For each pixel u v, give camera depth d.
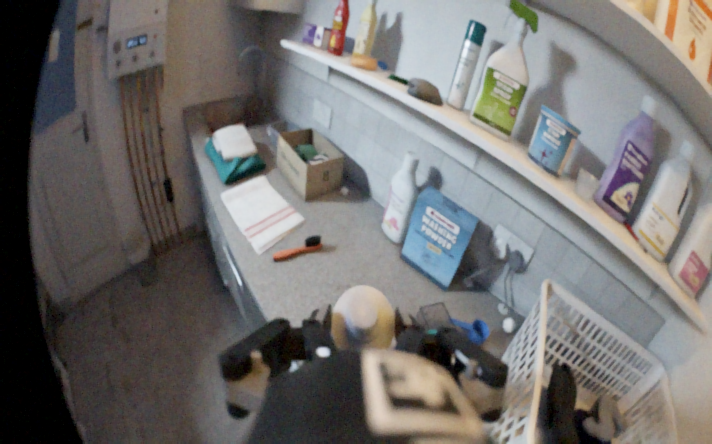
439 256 0.736
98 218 0.517
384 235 0.878
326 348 0.091
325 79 1.050
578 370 0.510
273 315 0.499
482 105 0.547
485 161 0.741
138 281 0.838
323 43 0.805
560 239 0.648
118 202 0.686
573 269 0.639
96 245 0.501
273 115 1.326
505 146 0.518
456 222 0.677
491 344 0.648
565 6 0.433
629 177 0.414
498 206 0.743
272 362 0.094
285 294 0.557
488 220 0.773
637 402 0.405
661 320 0.454
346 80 0.979
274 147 1.064
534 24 0.453
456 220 0.684
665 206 0.346
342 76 0.986
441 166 0.823
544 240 0.679
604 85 0.484
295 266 0.636
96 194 0.483
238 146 0.807
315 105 1.105
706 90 0.177
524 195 0.694
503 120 0.541
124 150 0.661
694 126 0.319
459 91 0.628
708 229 0.241
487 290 0.825
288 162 0.882
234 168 0.758
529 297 0.745
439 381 0.050
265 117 1.272
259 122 1.306
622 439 0.370
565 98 0.560
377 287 0.691
